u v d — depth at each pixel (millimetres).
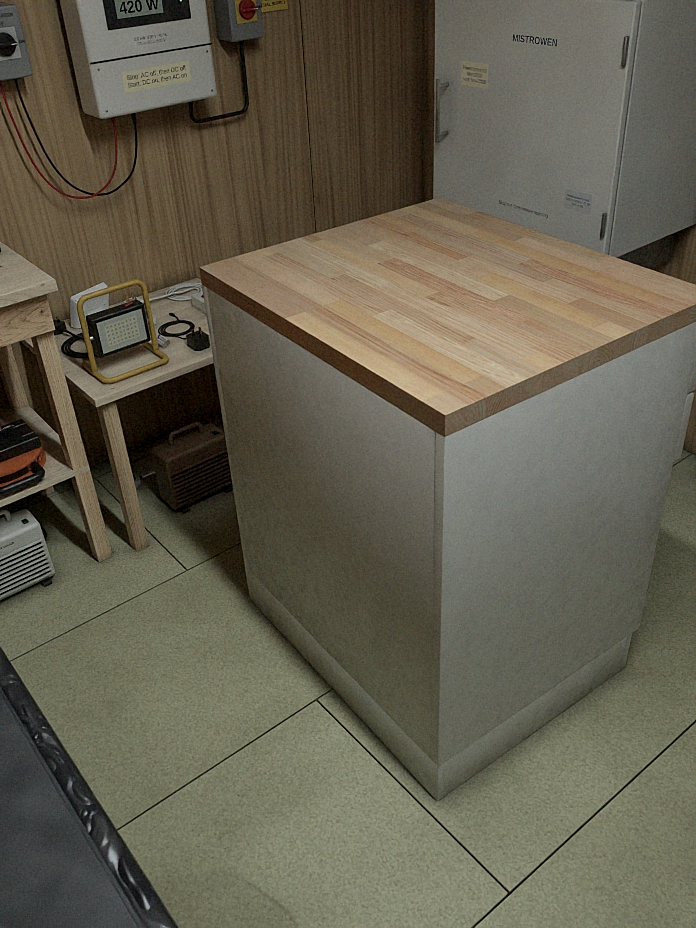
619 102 1986
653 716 1900
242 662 2089
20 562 2277
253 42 2561
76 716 1977
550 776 1787
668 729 1869
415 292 1587
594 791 1753
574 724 1892
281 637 2152
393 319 1495
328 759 1848
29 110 2247
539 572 1581
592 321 1451
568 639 1775
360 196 3066
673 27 1976
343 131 2901
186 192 2630
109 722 1958
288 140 2780
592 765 1804
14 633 2209
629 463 1600
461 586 1447
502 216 2407
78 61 2196
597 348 1374
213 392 3020
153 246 2636
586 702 1940
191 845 1697
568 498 1526
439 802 1749
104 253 2545
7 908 632
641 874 1605
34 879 649
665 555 2336
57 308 2525
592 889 1586
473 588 1472
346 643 1836
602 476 1563
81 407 2714
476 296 1559
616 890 1582
